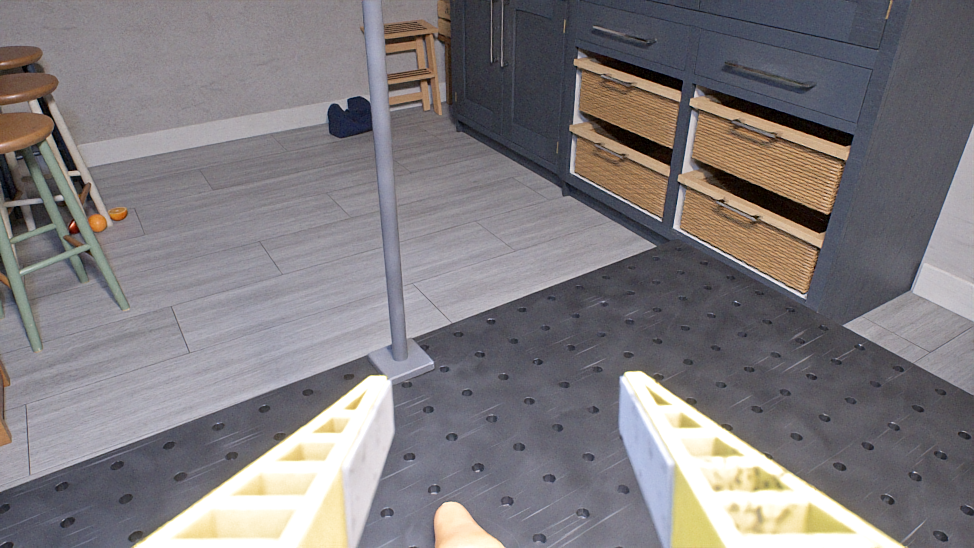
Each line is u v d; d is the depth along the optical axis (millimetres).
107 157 3393
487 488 652
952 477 660
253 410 744
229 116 3640
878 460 680
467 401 758
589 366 810
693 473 105
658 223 2549
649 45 2337
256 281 2439
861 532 87
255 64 3592
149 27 3249
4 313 2263
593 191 2831
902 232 2135
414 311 2276
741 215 2232
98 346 2108
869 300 2232
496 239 2712
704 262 1027
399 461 681
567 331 871
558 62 2822
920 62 1734
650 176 2547
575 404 753
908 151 1914
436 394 768
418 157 3470
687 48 2201
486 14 3196
